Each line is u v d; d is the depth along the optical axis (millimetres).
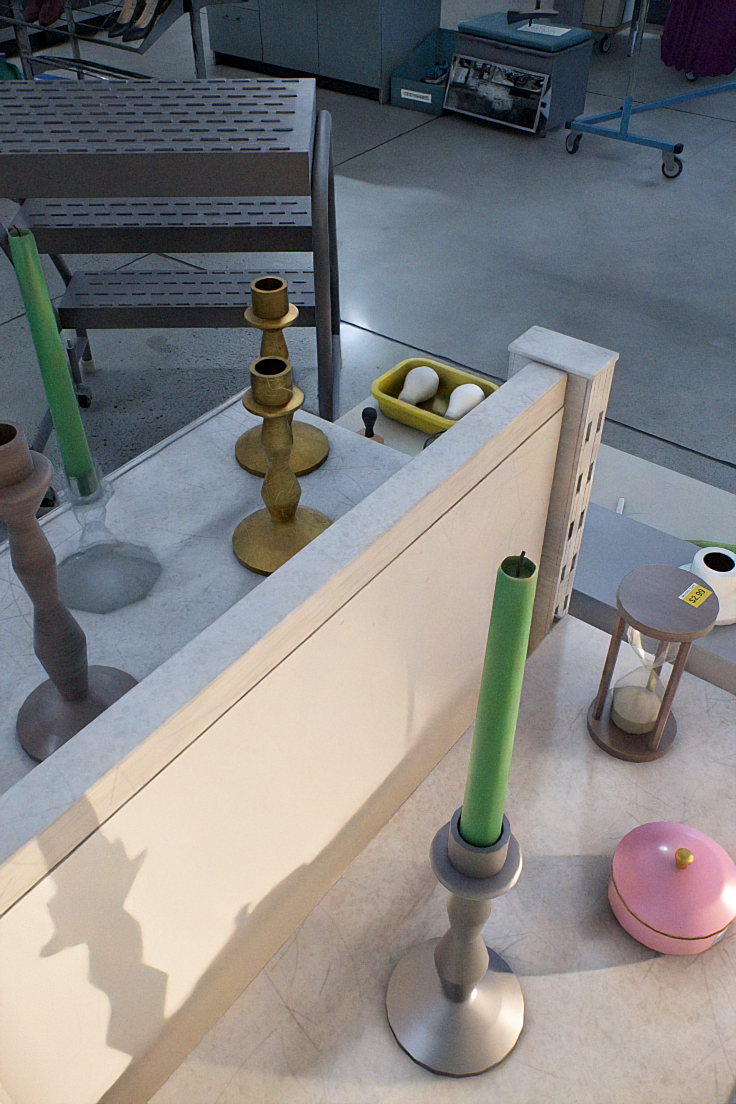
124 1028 590
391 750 763
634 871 659
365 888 701
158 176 2010
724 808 751
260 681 552
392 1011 628
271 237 2592
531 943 671
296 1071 609
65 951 502
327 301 2198
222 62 6181
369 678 672
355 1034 626
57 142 2028
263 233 2584
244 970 705
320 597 569
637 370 3411
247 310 835
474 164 4879
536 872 710
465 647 804
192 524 849
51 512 860
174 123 2112
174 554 820
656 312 3724
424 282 3920
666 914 639
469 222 4354
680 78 5922
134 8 3878
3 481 532
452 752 790
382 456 921
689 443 3083
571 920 683
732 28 4935
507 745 440
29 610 771
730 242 4186
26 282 620
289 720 600
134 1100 644
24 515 550
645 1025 630
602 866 714
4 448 520
